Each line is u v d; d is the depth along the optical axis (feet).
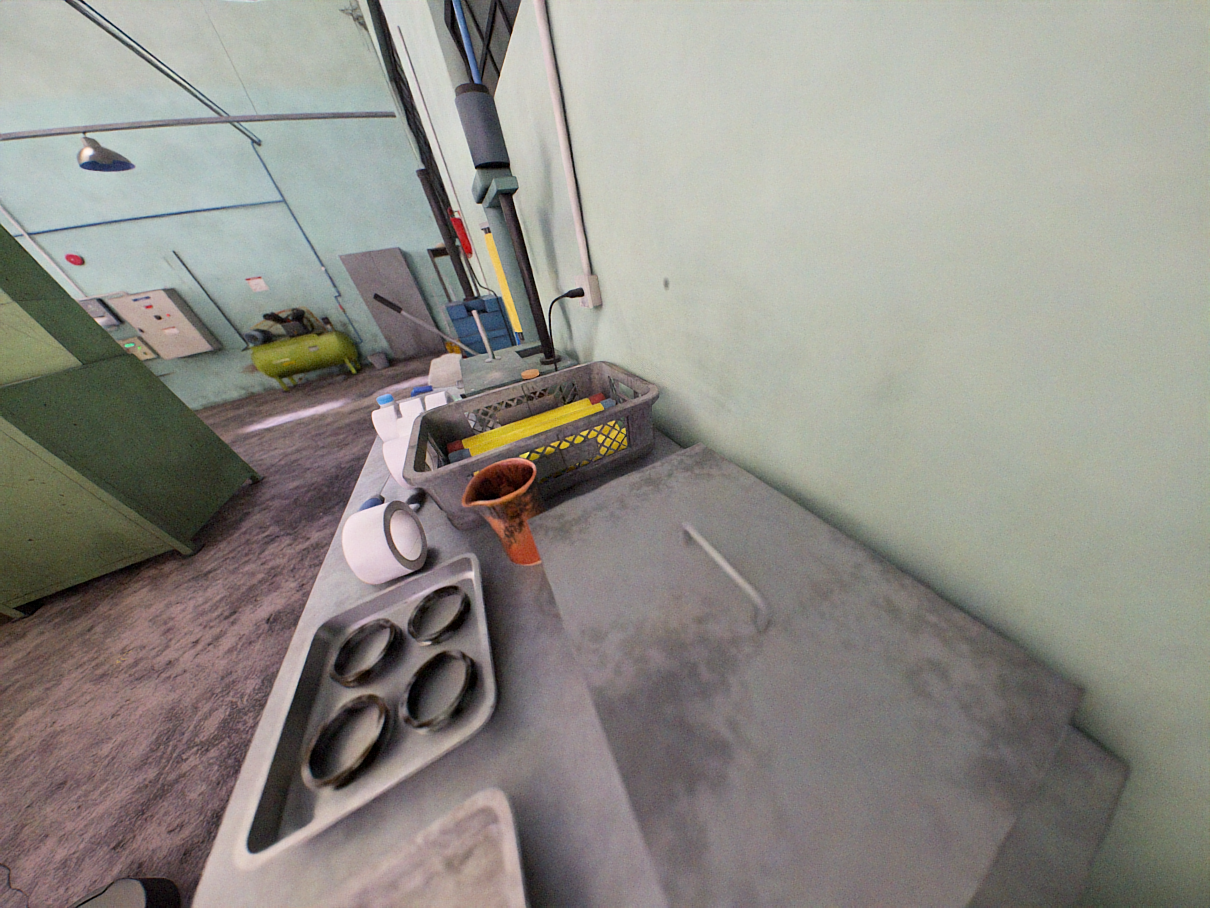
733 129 0.989
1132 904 0.769
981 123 0.560
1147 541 0.569
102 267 12.542
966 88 0.558
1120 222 0.474
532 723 0.889
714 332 1.439
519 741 0.857
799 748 0.568
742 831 0.494
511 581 1.311
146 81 11.023
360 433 9.866
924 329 0.764
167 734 3.237
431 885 0.649
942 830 0.462
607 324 2.468
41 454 4.301
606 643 0.774
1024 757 0.511
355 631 1.139
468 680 0.953
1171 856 0.671
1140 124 0.425
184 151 12.265
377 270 16.204
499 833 0.703
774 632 0.743
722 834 0.494
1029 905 0.535
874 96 0.674
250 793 0.819
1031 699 0.572
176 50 11.031
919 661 0.652
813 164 0.834
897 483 0.966
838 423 1.068
